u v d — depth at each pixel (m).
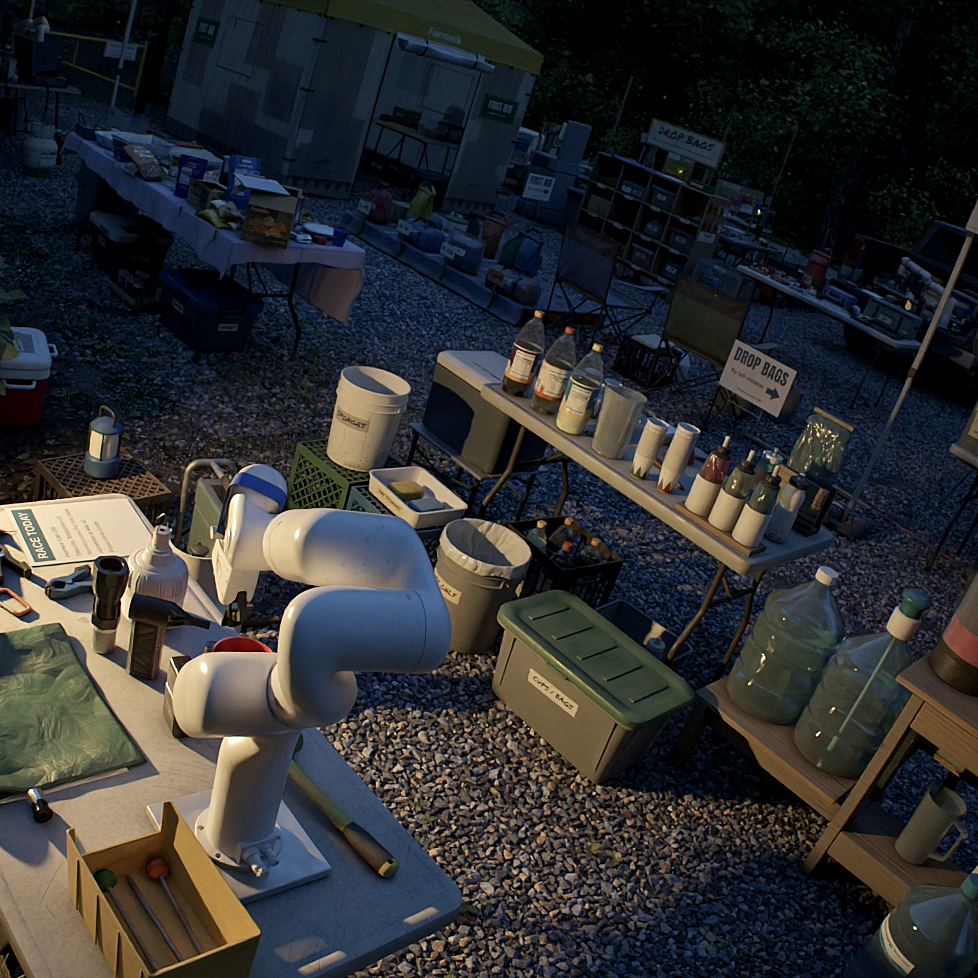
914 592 2.518
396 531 1.013
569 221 6.764
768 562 2.765
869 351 11.557
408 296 7.089
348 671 0.979
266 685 1.017
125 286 5.296
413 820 2.424
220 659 1.016
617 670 2.796
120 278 5.333
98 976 1.016
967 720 2.253
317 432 4.430
